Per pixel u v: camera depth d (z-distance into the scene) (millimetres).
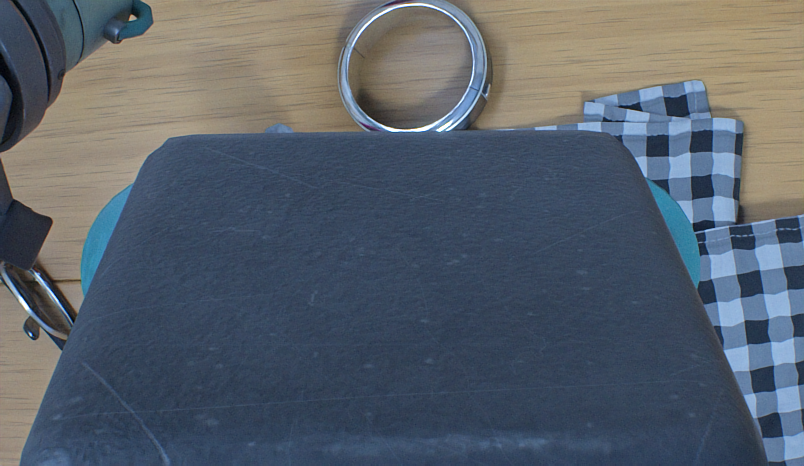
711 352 52
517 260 59
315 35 582
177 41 601
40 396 589
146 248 60
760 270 495
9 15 363
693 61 532
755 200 515
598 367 50
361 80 571
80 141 607
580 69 545
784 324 491
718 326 495
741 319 494
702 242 504
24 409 591
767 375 493
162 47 603
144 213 64
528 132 74
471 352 52
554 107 545
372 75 570
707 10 534
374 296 56
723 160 510
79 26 398
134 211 64
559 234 61
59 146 610
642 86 536
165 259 59
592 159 70
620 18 544
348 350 52
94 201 599
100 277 59
